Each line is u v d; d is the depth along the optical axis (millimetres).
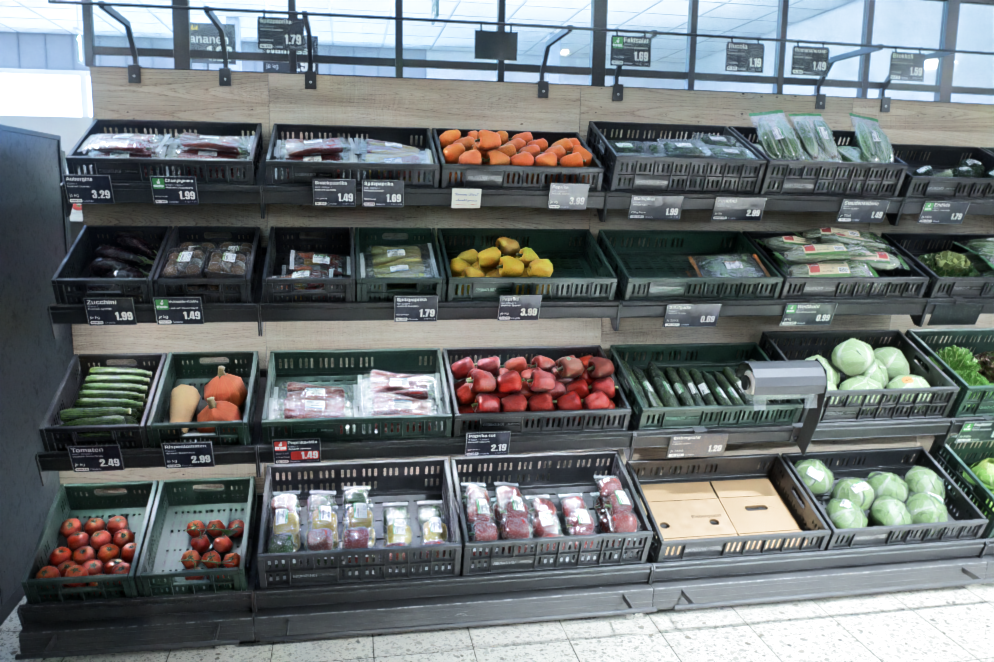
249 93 3115
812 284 3020
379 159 2939
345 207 3065
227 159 2757
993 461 3112
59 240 3085
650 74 3405
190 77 3068
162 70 3046
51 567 2316
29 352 2776
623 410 2734
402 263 2848
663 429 2803
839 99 3550
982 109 3682
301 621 2420
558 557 2548
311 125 3118
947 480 2985
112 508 2653
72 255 2692
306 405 2619
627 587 2622
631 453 2808
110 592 2378
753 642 2508
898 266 3255
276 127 3072
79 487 2584
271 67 4427
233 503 2721
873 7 3524
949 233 3472
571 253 3220
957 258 3242
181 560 2425
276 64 4429
